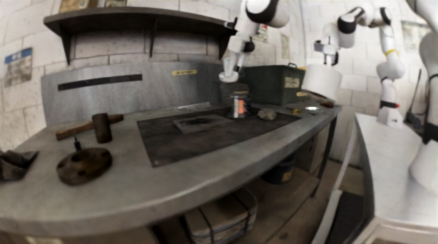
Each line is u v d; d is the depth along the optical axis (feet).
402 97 2.350
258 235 1.987
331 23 1.618
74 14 0.979
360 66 3.776
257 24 1.447
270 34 4.142
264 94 2.864
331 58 1.509
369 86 3.592
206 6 2.763
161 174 0.692
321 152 4.599
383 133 1.231
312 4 4.731
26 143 0.651
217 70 3.110
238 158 0.867
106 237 0.410
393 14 1.753
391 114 1.419
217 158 0.874
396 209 0.249
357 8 1.181
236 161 0.833
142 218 0.469
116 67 1.966
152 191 0.557
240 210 1.925
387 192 0.397
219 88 2.981
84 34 1.560
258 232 2.055
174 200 0.550
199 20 2.081
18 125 0.895
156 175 0.680
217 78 3.147
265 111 1.643
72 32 1.348
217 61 3.210
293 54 5.157
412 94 1.917
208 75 3.006
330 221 2.045
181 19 1.981
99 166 0.610
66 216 0.268
